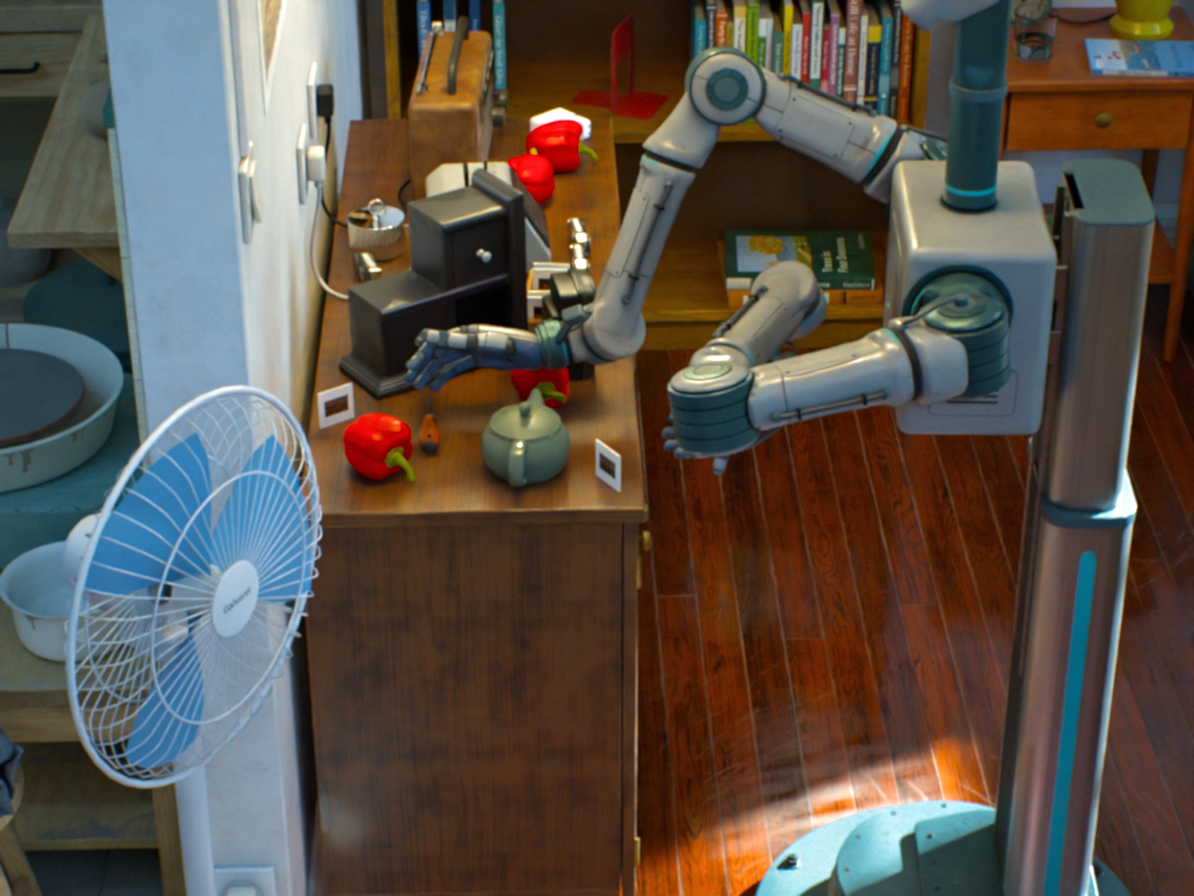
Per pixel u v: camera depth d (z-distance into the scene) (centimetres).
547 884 347.1
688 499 467.4
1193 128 485.1
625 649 328.1
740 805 392.0
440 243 337.6
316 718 332.3
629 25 498.3
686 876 378.0
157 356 287.4
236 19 274.1
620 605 324.5
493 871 345.7
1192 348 515.3
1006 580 444.3
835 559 450.2
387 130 414.8
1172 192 533.5
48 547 359.9
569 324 321.2
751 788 395.5
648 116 496.7
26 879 349.5
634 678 330.5
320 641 326.2
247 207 281.5
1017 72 481.0
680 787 395.9
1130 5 491.9
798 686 418.2
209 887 284.7
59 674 349.5
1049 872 342.5
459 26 395.4
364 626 325.2
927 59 483.7
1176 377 505.2
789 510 464.0
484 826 341.8
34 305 436.6
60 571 361.4
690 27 497.1
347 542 318.8
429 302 339.5
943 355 284.4
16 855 347.0
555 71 513.6
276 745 315.0
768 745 404.8
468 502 317.9
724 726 409.1
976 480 472.5
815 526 459.4
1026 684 330.7
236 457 271.3
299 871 338.0
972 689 417.2
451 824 341.5
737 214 530.4
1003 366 288.7
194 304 284.2
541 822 341.7
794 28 483.5
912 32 484.5
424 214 338.9
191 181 276.7
